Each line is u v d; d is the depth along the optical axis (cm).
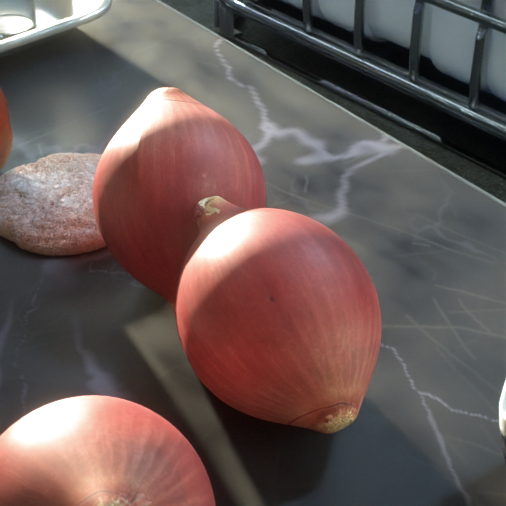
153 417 28.3
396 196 47.9
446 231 45.8
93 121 53.6
